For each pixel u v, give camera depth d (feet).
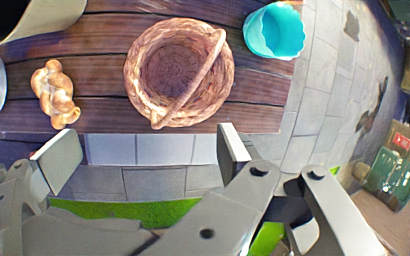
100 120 1.613
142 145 2.896
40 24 0.586
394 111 12.401
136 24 1.384
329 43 5.322
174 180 5.287
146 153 2.976
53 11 0.627
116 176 4.559
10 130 1.144
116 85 1.549
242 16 1.681
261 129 2.374
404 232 7.447
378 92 8.597
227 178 0.226
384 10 6.000
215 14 1.589
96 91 1.492
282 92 2.259
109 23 1.282
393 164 11.194
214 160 3.528
